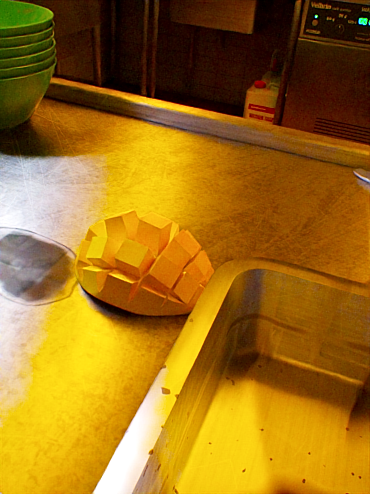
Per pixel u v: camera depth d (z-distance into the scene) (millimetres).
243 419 278
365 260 421
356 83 2415
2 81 521
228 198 495
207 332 244
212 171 544
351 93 2448
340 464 259
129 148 579
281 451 263
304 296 291
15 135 587
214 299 265
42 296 353
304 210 486
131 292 340
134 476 180
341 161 578
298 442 268
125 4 3481
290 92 2567
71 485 242
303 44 2425
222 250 418
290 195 510
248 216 468
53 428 267
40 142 576
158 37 3504
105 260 347
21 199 465
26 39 519
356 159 570
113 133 613
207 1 2649
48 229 426
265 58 3276
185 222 451
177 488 241
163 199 484
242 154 588
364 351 293
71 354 311
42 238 414
